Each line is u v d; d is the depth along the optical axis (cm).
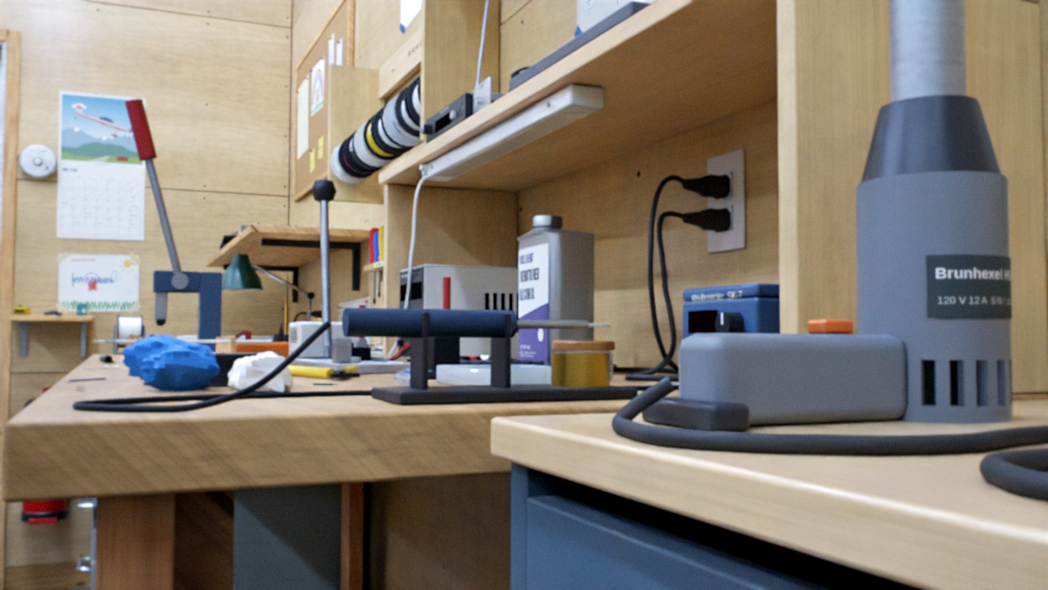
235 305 381.3
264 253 310.7
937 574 21.6
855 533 24.0
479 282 142.8
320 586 249.1
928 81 47.2
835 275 63.8
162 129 373.1
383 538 245.0
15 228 351.1
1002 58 71.1
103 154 364.0
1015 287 70.6
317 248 292.9
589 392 59.9
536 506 43.8
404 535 227.6
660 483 32.5
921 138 46.2
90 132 362.5
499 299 144.0
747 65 89.7
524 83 102.9
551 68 96.4
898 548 22.7
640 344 127.7
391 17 249.4
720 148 111.8
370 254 244.6
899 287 45.9
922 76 47.4
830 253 63.7
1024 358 70.6
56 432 44.6
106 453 45.4
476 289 142.6
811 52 63.8
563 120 102.2
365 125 212.5
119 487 45.6
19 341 350.0
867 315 47.8
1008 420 45.5
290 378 68.8
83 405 50.1
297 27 383.1
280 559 245.3
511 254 166.4
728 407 39.6
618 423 37.9
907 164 46.2
